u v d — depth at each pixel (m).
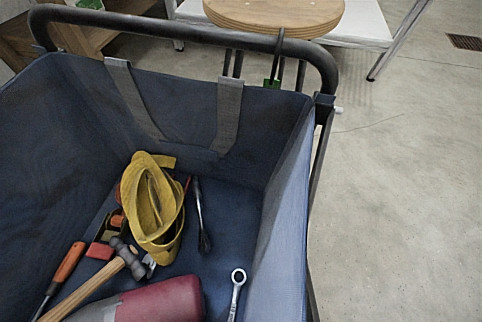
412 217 0.753
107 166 0.496
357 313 0.588
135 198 0.394
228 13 0.394
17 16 1.032
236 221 0.482
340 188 0.811
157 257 0.399
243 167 0.473
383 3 1.893
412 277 0.643
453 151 0.933
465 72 1.296
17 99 0.295
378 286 0.627
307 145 0.245
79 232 0.446
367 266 0.657
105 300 0.341
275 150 0.392
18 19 1.015
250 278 0.416
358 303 0.601
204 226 0.473
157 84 0.330
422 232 0.723
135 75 0.324
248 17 0.382
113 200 0.502
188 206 0.499
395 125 1.015
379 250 0.685
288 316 0.181
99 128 0.445
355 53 1.385
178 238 0.431
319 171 0.308
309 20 0.383
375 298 0.609
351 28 1.075
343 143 0.940
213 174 0.528
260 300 0.310
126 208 0.399
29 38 0.918
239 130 0.377
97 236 0.423
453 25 1.675
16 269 0.341
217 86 0.298
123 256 0.386
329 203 0.774
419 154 0.918
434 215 0.759
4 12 0.998
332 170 0.857
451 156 0.917
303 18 0.385
